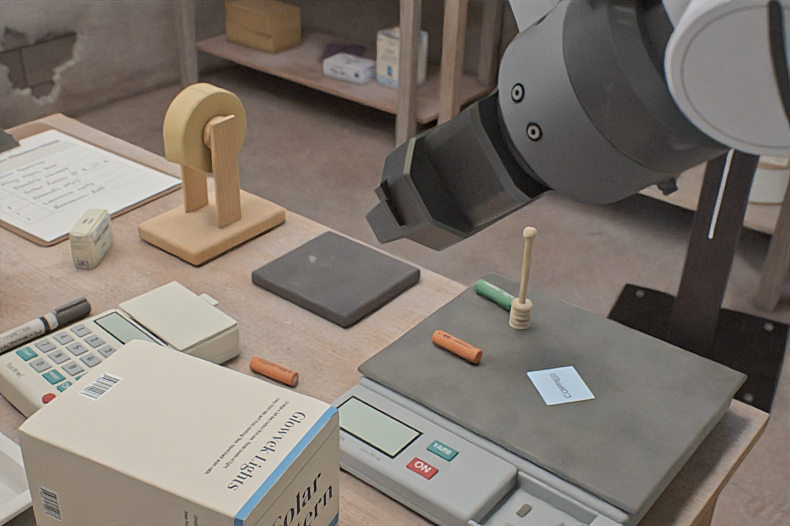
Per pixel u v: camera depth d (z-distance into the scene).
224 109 1.091
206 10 3.975
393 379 0.861
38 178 1.274
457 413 0.823
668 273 2.779
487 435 0.803
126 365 0.732
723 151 0.371
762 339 2.485
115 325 0.926
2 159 1.320
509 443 0.793
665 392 0.857
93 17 3.563
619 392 0.855
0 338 0.944
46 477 0.680
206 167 1.101
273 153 3.418
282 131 3.591
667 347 0.917
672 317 2.392
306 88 3.982
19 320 0.999
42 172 1.290
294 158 3.387
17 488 0.788
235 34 3.804
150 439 0.661
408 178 0.440
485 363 0.886
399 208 0.451
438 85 3.489
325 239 1.131
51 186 1.255
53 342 0.901
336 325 1.006
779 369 2.378
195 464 0.641
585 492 0.759
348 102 3.862
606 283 2.722
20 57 3.405
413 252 2.842
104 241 1.110
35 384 0.847
